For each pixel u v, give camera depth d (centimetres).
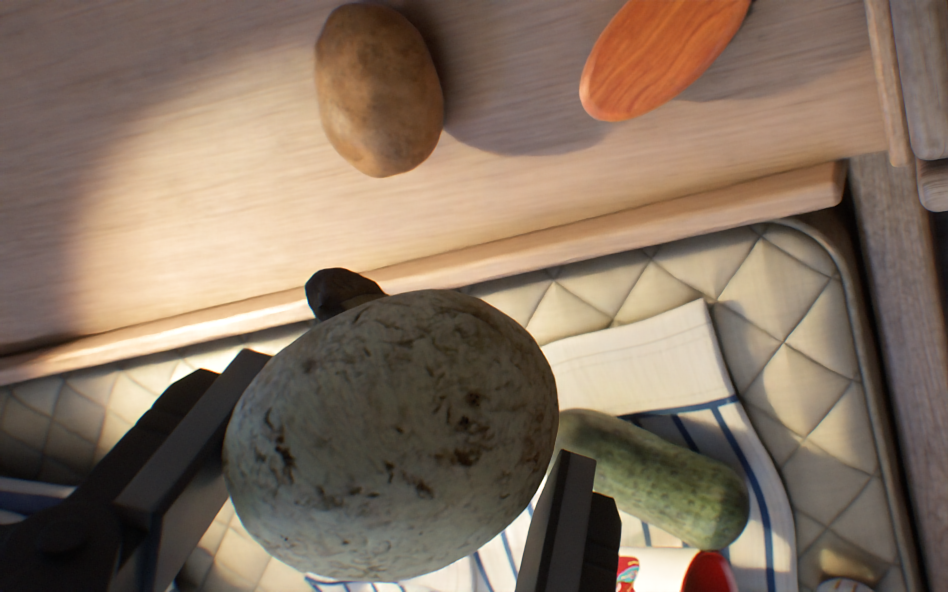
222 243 62.4
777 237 48.2
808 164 46.2
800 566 56.4
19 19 59.7
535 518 15.2
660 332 51.5
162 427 12.9
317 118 55.3
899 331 53.8
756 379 51.7
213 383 13.4
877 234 51.7
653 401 53.9
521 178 52.3
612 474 49.9
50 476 79.3
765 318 49.8
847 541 54.4
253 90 56.0
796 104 45.1
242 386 13.5
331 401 11.8
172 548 12.2
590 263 53.0
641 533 58.8
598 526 14.1
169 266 65.1
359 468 11.7
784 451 53.2
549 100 49.5
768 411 52.4
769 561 56.0
